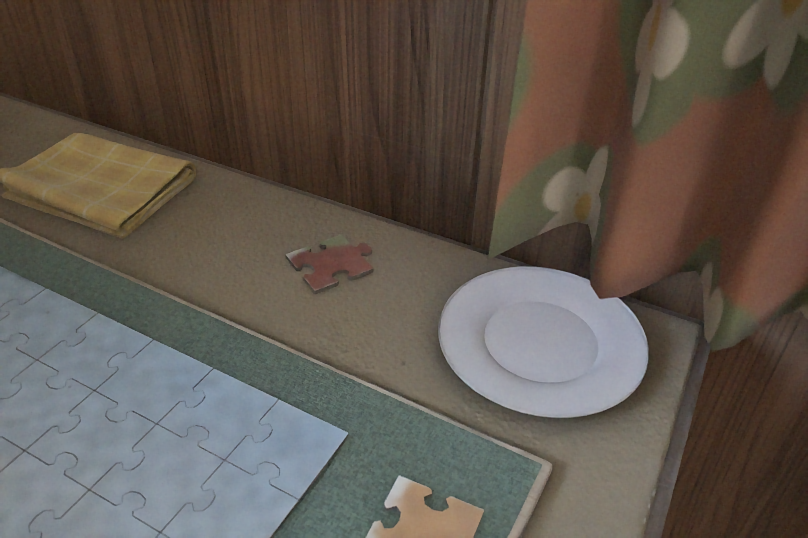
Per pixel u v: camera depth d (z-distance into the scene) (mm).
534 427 314
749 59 210
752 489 465
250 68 460
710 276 247
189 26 464
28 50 555
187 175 446
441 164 433
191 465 285
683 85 201
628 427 315
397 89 417
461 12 371
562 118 246
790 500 455
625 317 357
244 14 438
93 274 375
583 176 270
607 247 238
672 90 201
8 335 337
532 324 357
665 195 227
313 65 435
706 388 436
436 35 385
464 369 328
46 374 320
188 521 266
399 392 328
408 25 390
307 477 282
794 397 410
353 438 299
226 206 437
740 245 215
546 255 435
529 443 308
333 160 472
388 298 376
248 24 441
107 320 346
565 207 276
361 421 306
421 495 277
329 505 275
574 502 286
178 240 410
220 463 286
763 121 219
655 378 338
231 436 296
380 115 433
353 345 350
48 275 374
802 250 222
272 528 265
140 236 412
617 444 308
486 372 327
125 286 369
